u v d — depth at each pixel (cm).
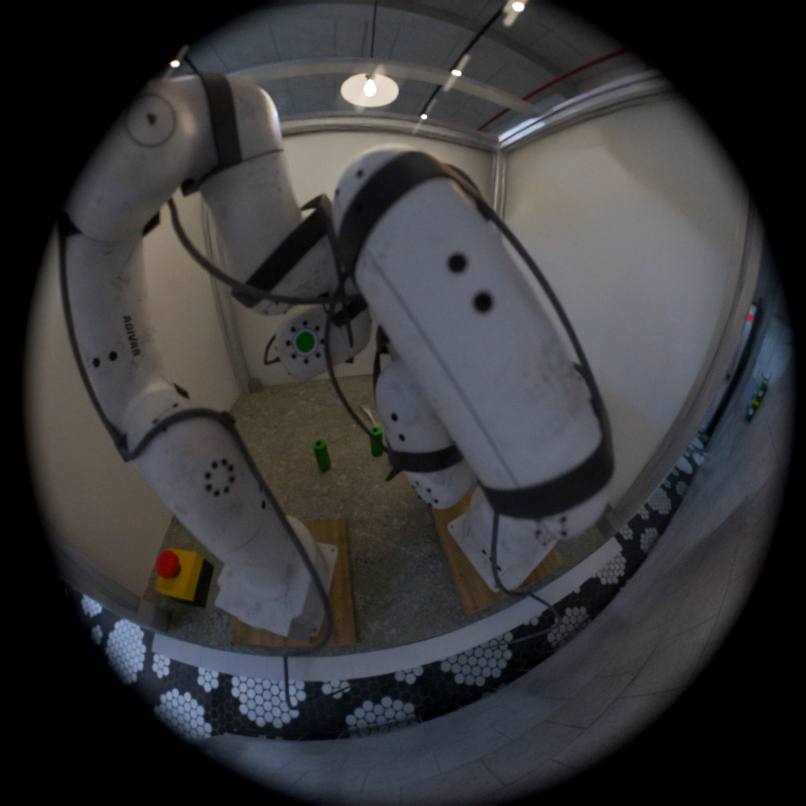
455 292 8.4
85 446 12.3
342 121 36.9
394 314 10.5
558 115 25.5
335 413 60.9
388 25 67.8
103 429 16.1
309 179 45.8
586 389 15.4
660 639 15.3
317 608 20.9
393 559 30.7
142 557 18.1
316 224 15.1
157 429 9.1
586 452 8.4
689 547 34.5
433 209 7.8
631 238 25.2
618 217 26.3
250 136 8.3
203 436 11.2
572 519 9.4
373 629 22.0
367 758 19.3
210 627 16.7
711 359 14.5
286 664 15.3
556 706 19.6
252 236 12.9
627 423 32.3
